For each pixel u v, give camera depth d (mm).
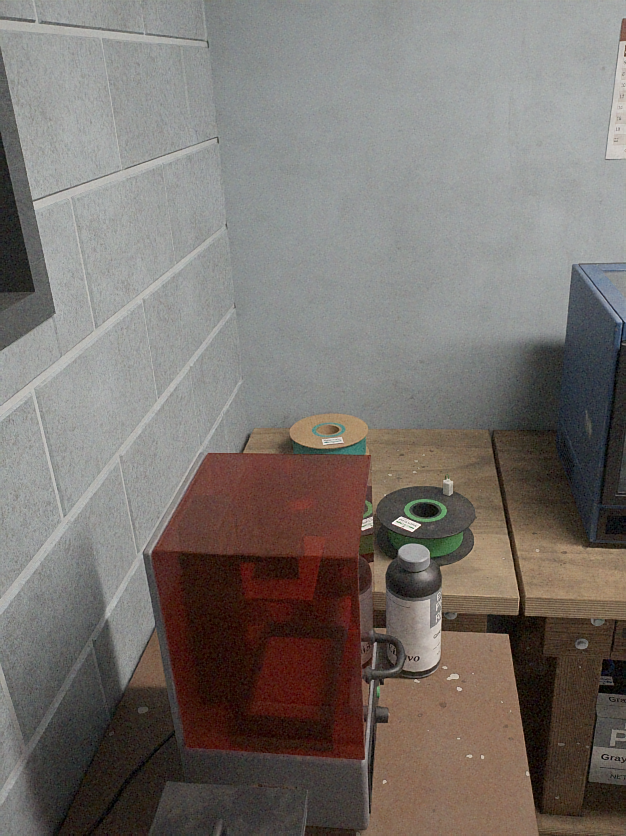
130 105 1237
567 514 1596
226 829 664
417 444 1930
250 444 1985
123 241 1212
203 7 1649
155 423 1363
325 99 1704
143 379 1302
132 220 1249
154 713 1158
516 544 1508
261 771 923
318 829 965
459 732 1092
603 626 1423
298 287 1901
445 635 1279
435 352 1926
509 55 1617
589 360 1479
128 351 1235
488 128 1684
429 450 1897
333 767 903
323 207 1808
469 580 1411
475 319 1875
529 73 1627
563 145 1679
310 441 1829
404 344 1928
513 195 1738
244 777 932
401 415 2014
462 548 1500
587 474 1491
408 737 1089
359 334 1933
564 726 1591
